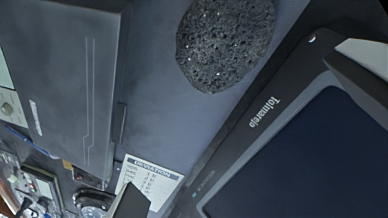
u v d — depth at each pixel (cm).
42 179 60.1
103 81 21.3
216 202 29.9
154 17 21.7
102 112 24.5
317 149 17.8
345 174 16.9
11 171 74.1
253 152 22.3
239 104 23.9
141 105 30.1
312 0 16.6
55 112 29.7
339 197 17.7
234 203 27.1
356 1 14.7
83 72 22.0
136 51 24.9
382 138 14.7
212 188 29.3
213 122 27.0
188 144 31.3
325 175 18.0
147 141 34.7
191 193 33.8
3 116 45.5
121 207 8.0
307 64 16.4
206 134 28.7
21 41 23.8
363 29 14.5
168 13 21.0
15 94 38.0
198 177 31.1
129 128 34.4
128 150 38.4
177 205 38.7
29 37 22.8
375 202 16.0
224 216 29.4
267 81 20.8
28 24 21.7
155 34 22.7
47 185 61.4
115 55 18.6
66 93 25.7
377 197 15.8
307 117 17.7
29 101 31.5
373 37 14.0
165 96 27.4
